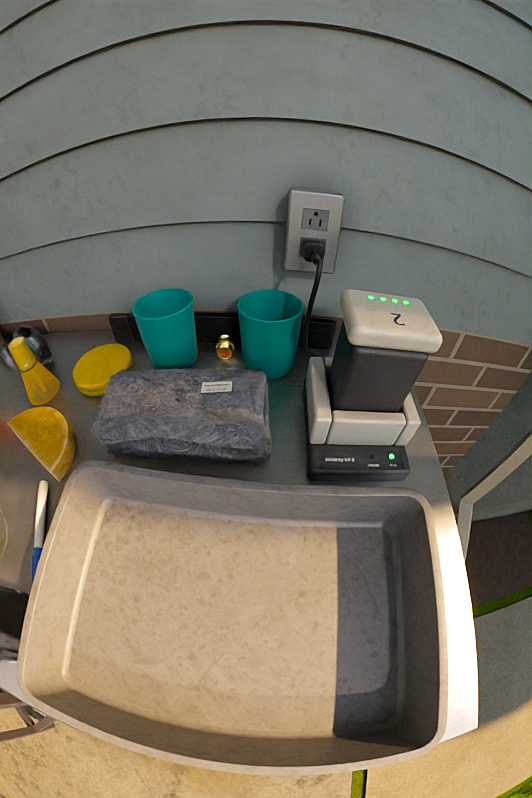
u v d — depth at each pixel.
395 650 0.191
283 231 0.386
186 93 0.222
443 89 0.190
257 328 0.354
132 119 0.239
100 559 0.237
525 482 1.036
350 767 0.086
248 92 0.227
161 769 0.382
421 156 0.278
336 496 0.248
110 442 0.290
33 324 0.485
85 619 0.192
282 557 0.258
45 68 0.131
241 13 0.131
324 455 0.314
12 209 0.301
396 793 0.289
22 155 0.233
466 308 0.450
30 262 0.388
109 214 0.344
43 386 0.362
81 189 0.308
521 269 0.368
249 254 0.412
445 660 0.142
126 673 0.164
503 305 0.434
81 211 0.333
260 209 0.354
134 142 0.271
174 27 0.137
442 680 0.130
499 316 0.451
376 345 0.232
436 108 0.215
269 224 0.379
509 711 0.437
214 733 0.132
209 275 0.436
